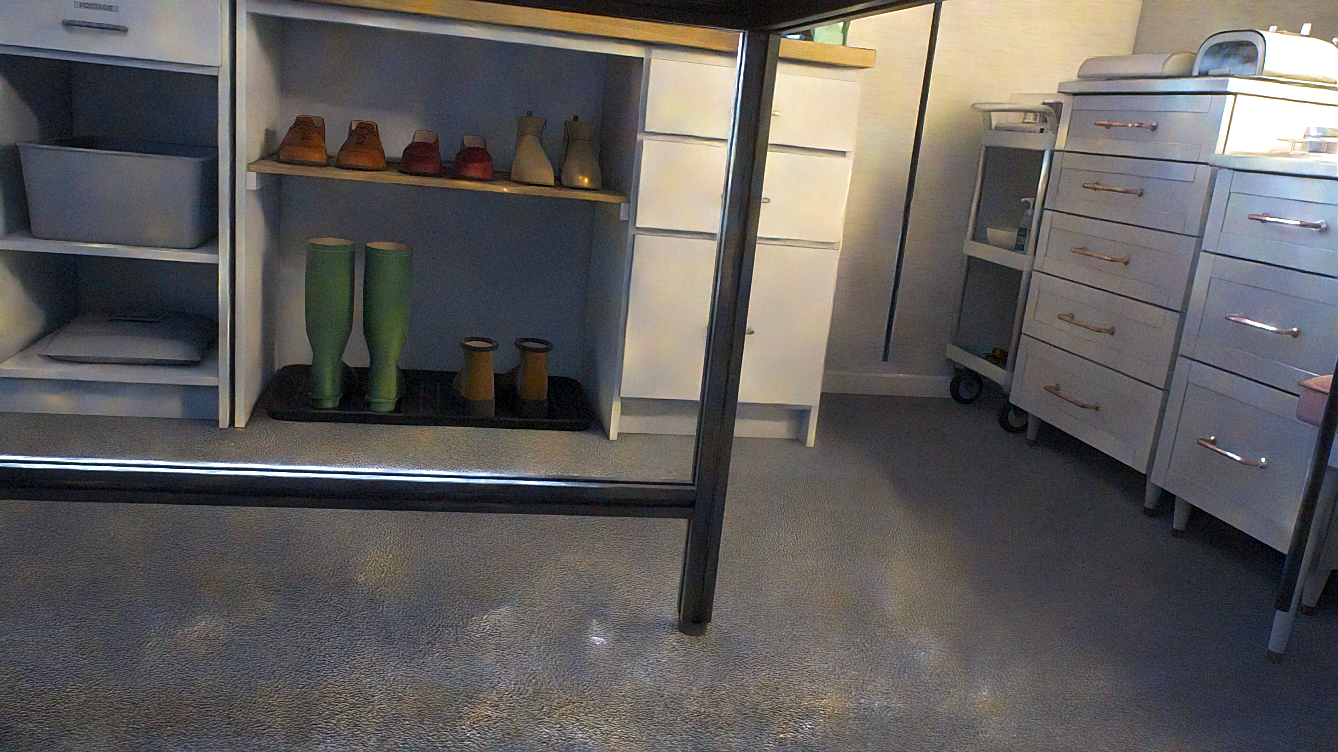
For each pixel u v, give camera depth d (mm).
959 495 2278
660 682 1396
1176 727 1417
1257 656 1653
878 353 3094
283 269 2670
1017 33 2935
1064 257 2523
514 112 2687
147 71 2495
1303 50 2045
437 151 2345
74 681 1263
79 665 1297
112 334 2216
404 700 1294
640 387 2377
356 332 2746
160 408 2246
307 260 2343
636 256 2300
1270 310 1873
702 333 2375
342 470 1410
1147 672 1563
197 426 2217
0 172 2087
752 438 2541
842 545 1931
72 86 2472
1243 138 2051
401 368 2793
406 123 2642
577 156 2415
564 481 1465
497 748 1217
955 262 3071
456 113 2660
